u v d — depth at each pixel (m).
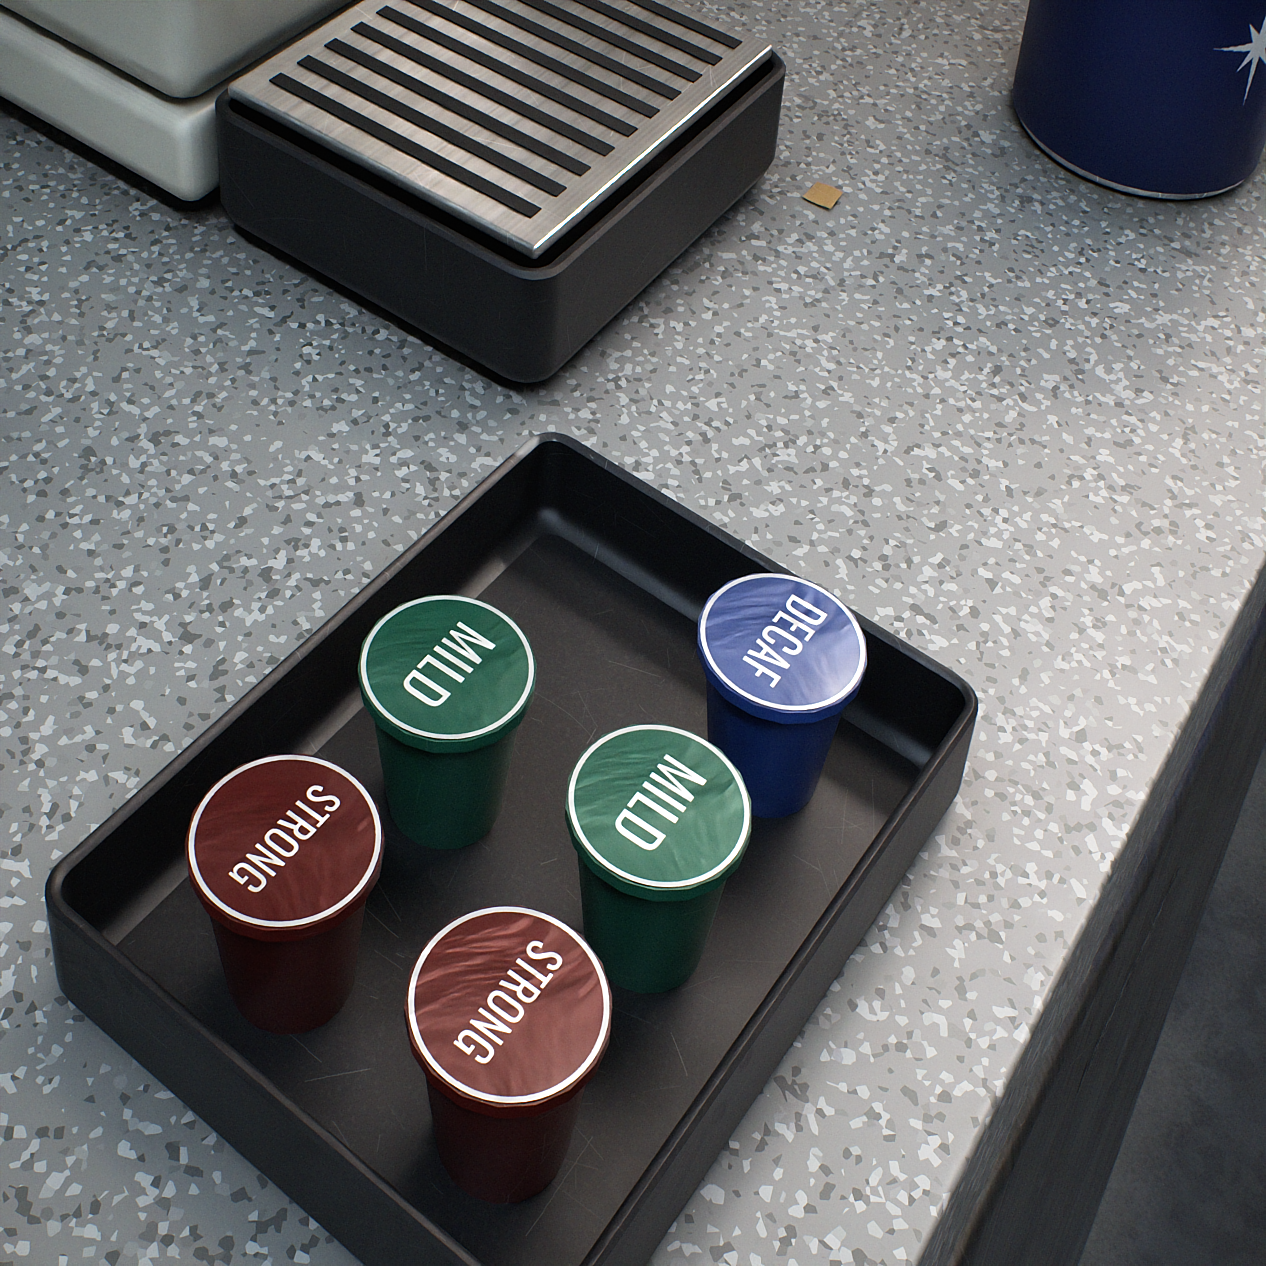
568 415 0.483
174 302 0.500
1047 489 0.481
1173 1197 1.457
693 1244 0.326
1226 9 0.548
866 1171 0.340
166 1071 0.330
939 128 0.605
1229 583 0.463
